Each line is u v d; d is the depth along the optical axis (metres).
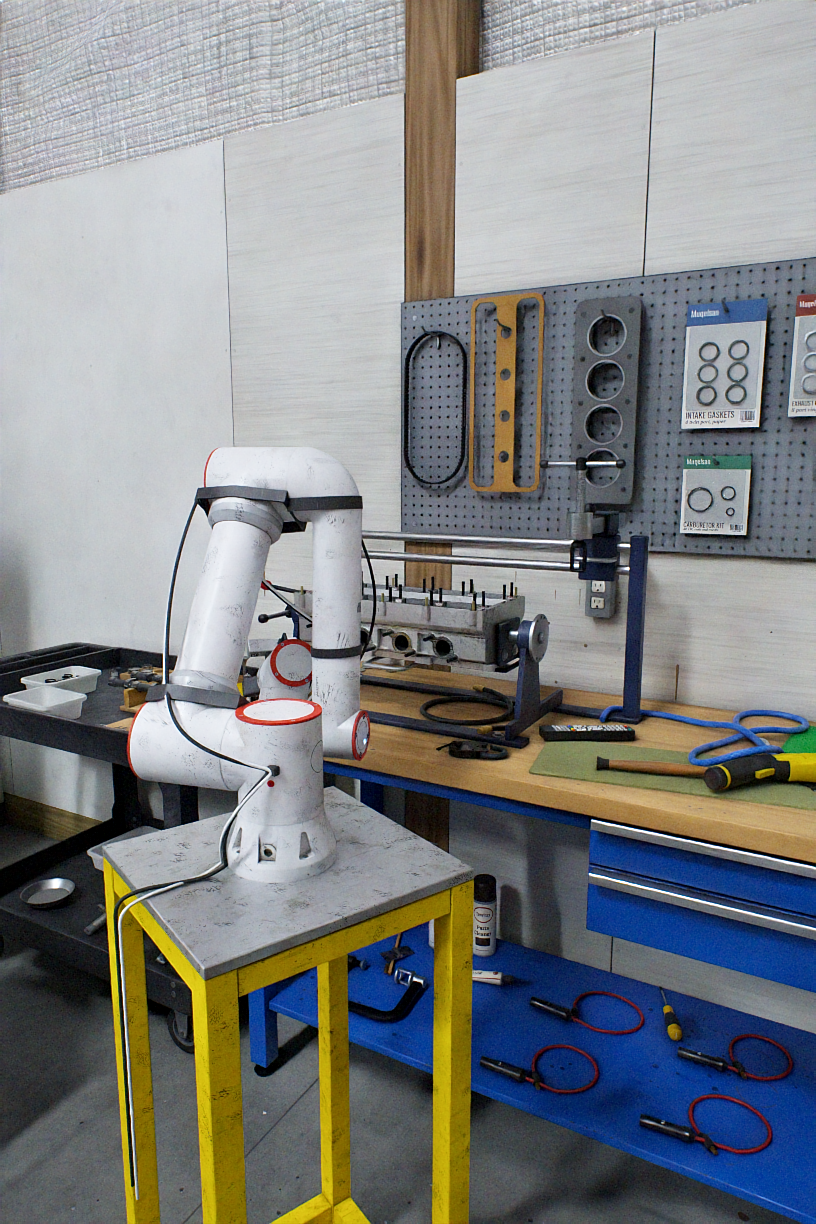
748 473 1.795
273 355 2.418
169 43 2.576
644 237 1.870
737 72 1.732
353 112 2.177
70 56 2.781
